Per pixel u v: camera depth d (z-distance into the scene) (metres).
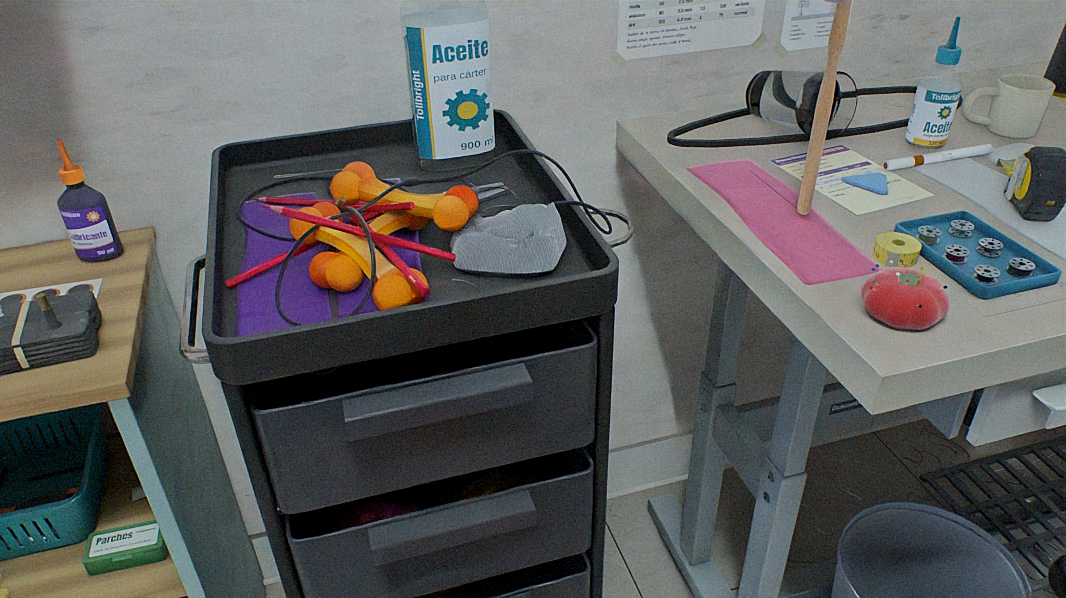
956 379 0.660
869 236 0.809
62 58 0.878
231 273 0.760
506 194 0.882
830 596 1.262
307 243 0.741
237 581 1.134
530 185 0.899
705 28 1.078
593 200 1.174
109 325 0.814
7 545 0.952
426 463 0.751
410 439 0.730
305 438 0.694
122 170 0.960
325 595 0.807
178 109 0.941
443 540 0.776
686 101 1.132
